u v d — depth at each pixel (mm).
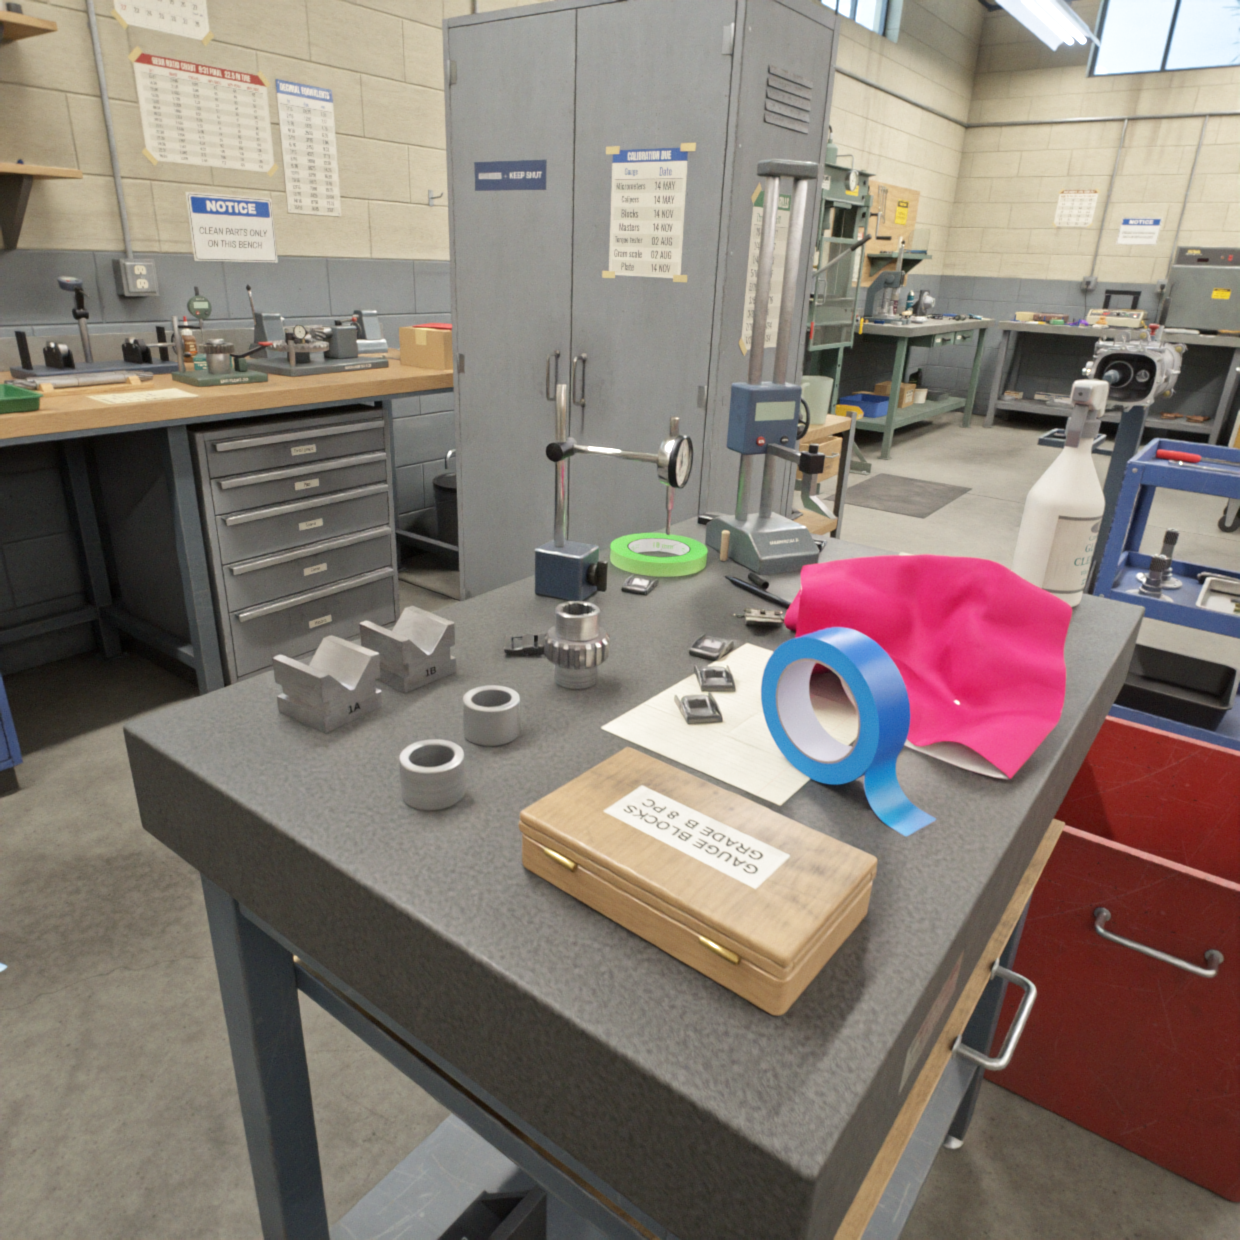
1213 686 2451
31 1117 1366
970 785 675
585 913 528
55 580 2760
